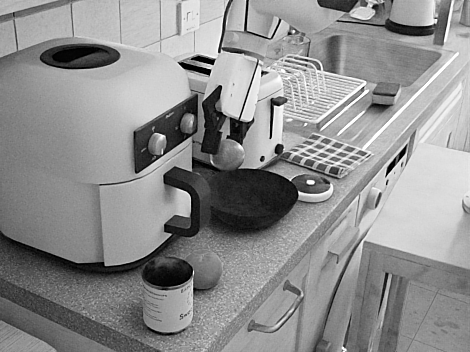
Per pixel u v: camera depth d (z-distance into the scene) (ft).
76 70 3.259
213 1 6.003
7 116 3.248
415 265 3.669
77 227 3.357
